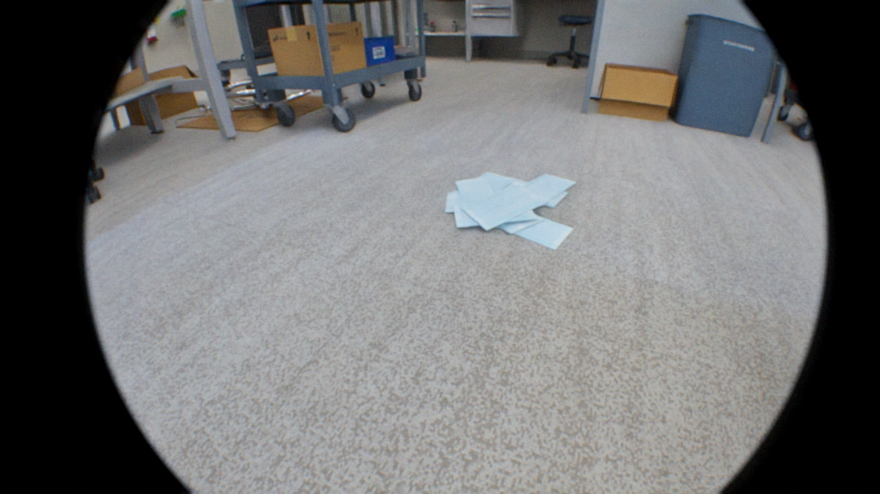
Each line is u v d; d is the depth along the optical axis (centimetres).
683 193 84.8
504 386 40.7
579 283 56.3
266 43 247.7
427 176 94.7
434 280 57.4
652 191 85.6
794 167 105.4
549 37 357.2
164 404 36.6
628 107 149.7
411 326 49.0
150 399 36.8
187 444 32.7
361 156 109.1
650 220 73.3
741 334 45.3
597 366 42.6
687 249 63.8
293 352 44.9
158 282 56.7
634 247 64.7
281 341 46.5
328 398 39.3
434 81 237.8
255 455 32.8
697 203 80.1
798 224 71.5
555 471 32.0
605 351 44.6
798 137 144.5
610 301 52.6
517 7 306.8
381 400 39.2
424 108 165.4
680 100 140.3
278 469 31.8
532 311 51.2
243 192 88.3
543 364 43.2
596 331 47.6
